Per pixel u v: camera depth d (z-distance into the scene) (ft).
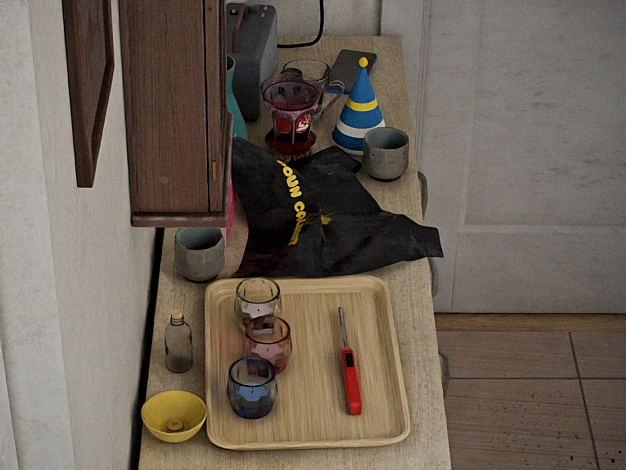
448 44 10.399
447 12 10.255
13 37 4.114
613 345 11.514
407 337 7.525
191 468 6.803
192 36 6.362
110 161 6.068
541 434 10.745
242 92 8.956
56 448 5.012
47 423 4.946
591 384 11.162
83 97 4.875
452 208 11.199
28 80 4.193
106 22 5.544
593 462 10.519
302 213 8.143
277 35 10.095
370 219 8.224
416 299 7.763
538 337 11.590
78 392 5.150
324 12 9.991
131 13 6.301
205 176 6.774
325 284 7.792
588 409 10.948
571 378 11.226
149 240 7.882
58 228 4.669
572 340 11.562
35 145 4.318
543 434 10.745
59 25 4.642
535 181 11.065
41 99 4.314
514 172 11.022
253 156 8.068
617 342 11.542
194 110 6.574
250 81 8.904
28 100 4.231
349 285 7.798
